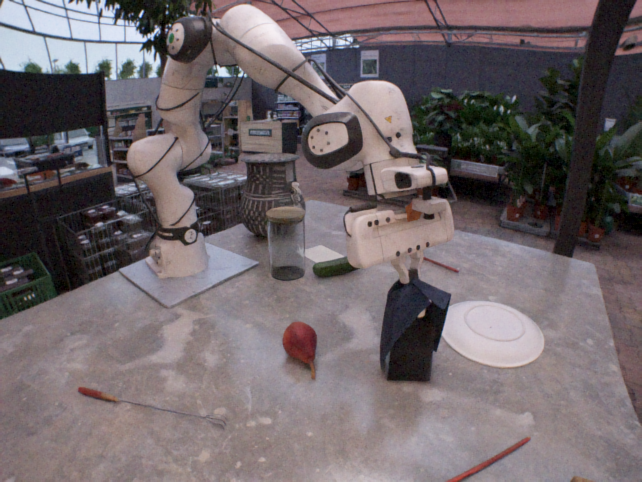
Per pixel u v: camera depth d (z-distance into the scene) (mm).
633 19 5794
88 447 398
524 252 1117
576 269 982
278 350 660
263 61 547
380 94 473
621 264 2838
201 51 589
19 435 404
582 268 988
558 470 372
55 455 380
